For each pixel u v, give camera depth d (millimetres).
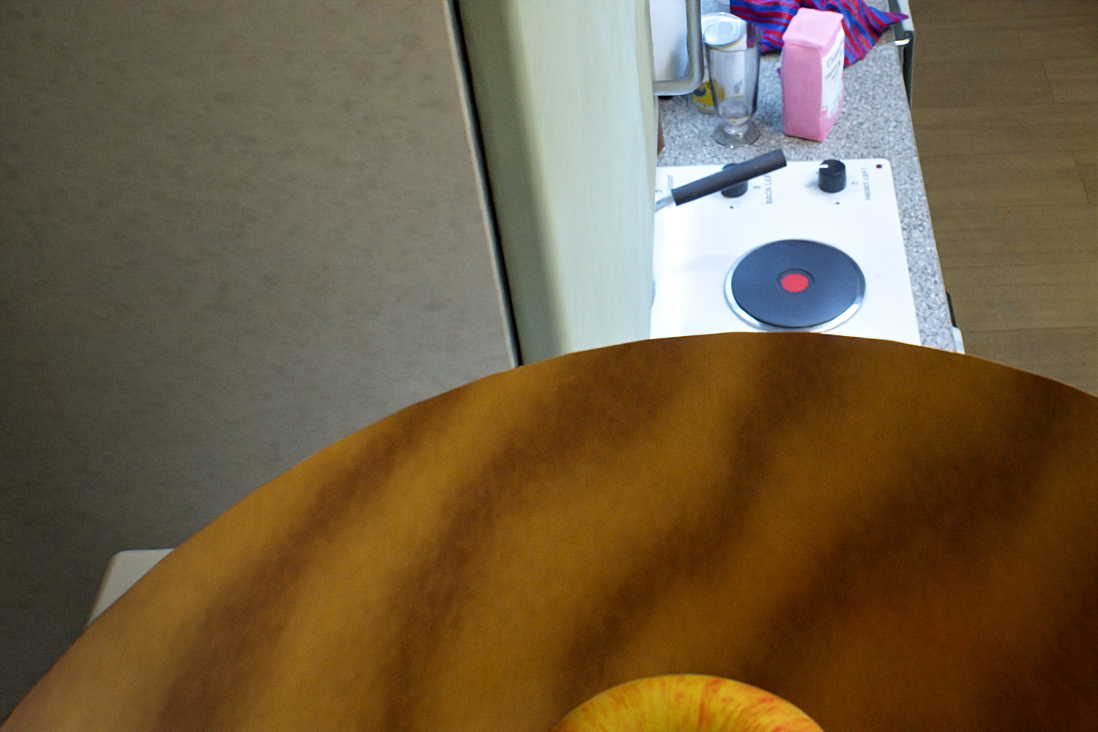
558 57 461
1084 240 3054
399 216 425
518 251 438
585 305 509
